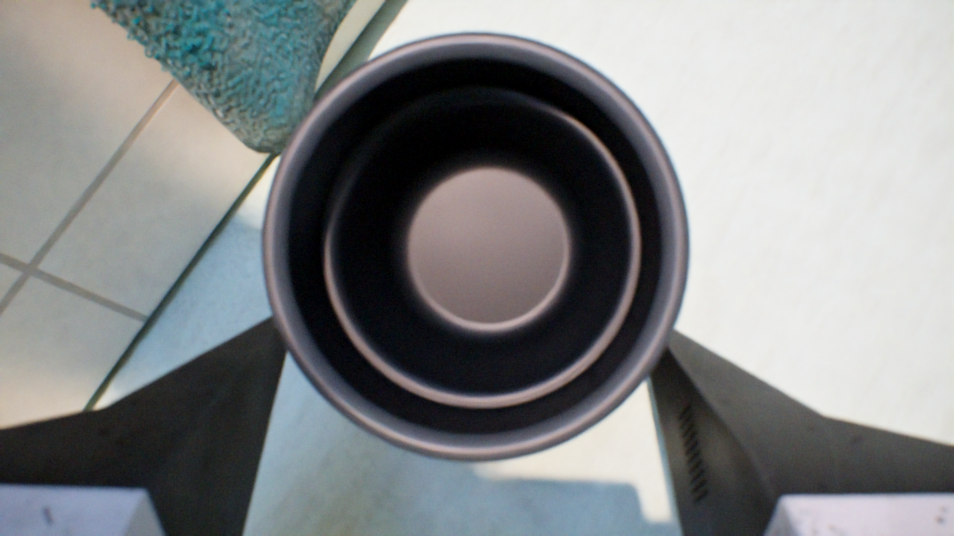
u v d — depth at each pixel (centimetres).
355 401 11.9
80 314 19.9
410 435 11.8
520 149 15.3
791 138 16.8
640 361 11.3
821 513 7.4
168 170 20.3
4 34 15.3
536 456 15.8
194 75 17.2
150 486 7.9
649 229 12.3
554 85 12.0
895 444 8.8
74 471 8.0
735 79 18.2
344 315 13.7
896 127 15.9
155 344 22.0
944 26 16.5
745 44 18.5
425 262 16.2
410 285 16.2
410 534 16.2
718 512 9.4
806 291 15.1
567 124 13.1
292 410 18.9
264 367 12.0
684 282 11.2
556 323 15.3
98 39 17.1
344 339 13.5
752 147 17.1
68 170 17.9
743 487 8.6
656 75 19.2
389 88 12.2
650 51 19.6
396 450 17.2
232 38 17.7
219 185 22.0
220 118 18.9
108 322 20.8
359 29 24.0
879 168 15.7
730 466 9.1
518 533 15.2
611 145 12.7
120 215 19.6
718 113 17.9
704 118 18.0
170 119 19.6
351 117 12.3
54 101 16.9
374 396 12.5
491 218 16.0
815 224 15.7
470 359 15.0
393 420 11.9
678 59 19.1
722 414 9.6
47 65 16.4
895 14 17.2
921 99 16.0
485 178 16.0
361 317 13.9
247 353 11.5
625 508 14.6
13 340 18.6
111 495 7.4
